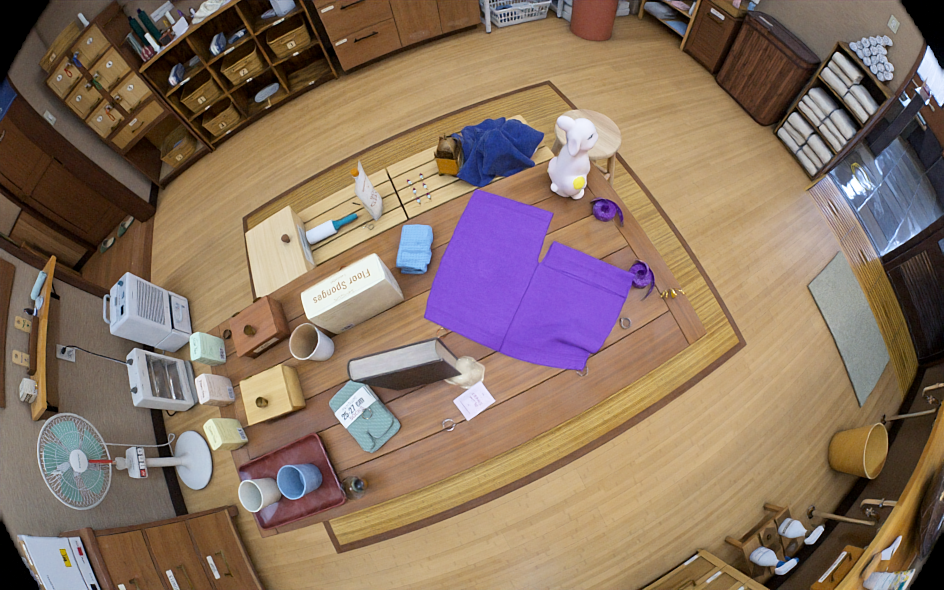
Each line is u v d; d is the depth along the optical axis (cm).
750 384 120.1
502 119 116.1
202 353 58.9
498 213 70.9
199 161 194.0
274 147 185.2
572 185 65.0
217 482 124.9
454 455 57.4
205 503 121.5
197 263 164.0
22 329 55.2
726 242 141.1
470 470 122.1
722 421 117.2
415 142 172.6
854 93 87.5
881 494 69.0
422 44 204.4
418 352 43.5
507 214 70.7
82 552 36.8
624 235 67.5
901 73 51.6
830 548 73.8
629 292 63.7
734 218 144.7
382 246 71.1
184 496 122.6
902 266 108.3
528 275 66.2
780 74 126.0
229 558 96.4
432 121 176.5
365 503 55.5
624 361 59.9
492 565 109.3
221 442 52.2
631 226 68.0
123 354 124.4
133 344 134.6
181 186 188.6
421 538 114.6
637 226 67.9
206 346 60.8
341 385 62.8
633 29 200.3
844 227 137.4
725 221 144.5
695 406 120.8
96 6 61.7
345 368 63.8
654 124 166.1
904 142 159.8
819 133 125.9
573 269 65.6
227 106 194.0
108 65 90.5
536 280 65.8
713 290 134.7
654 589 91.4
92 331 106.0
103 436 91.3
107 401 102.3
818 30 94.7
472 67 190.6
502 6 203.3
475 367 61.9
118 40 86.0
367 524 117.5
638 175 155.7
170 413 137.2
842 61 82.3
